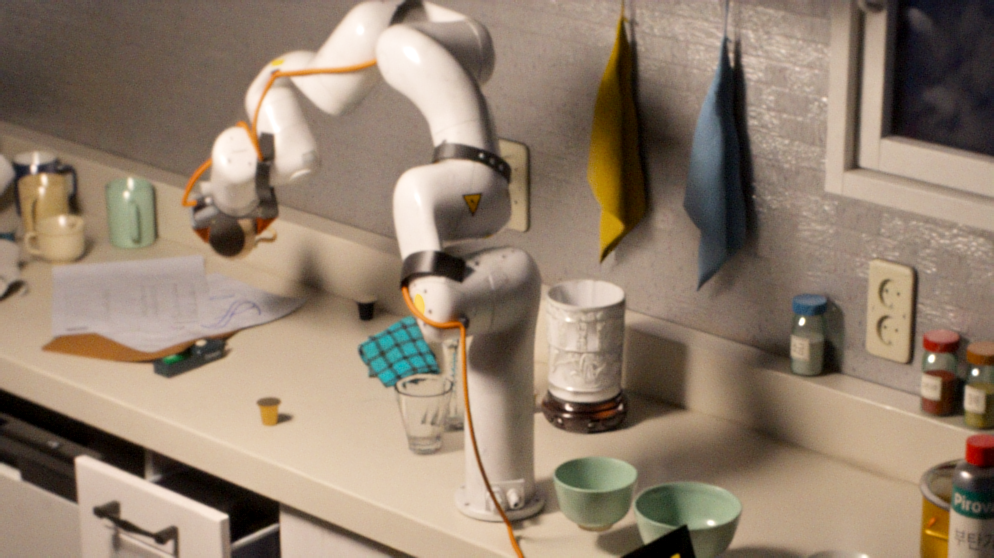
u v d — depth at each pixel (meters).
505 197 3.062
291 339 3.745
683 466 3.298
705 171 3.338
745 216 3.387
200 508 3.303
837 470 3.288
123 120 4.288
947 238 3.183
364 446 3.356
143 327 3.774
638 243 3.549
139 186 4.181
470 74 3.064
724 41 3.315
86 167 4.294
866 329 3.309
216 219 3.513
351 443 3.365
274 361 3.657
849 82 3.227
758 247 3.400
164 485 3.566
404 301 3.830
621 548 3.055
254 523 3.752
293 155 3.361
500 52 3.637
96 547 3.477
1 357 3.674
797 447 3.362
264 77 3.351
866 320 3.306
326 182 3.973
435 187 3.006
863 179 3.245
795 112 3.297
